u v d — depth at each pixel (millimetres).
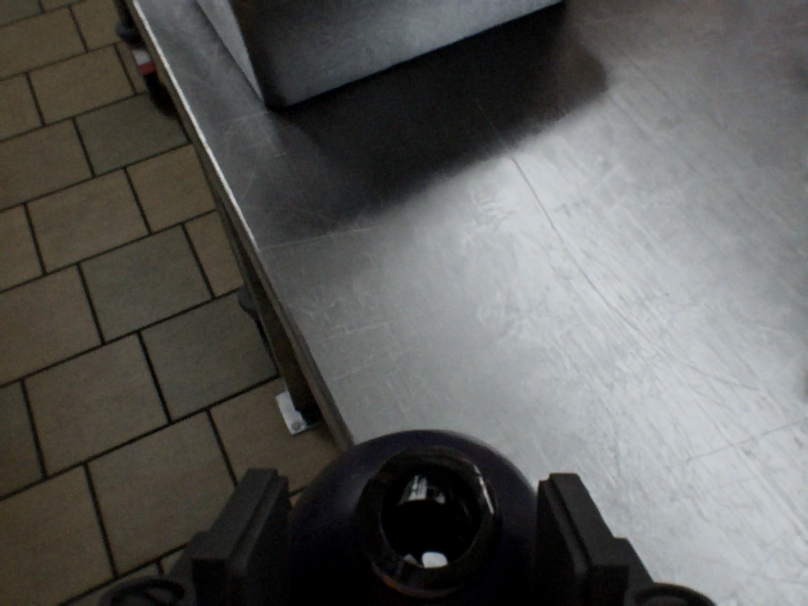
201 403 1341
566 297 398
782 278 400
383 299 401
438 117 475
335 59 470
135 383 1368
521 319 391
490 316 393
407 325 391
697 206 428
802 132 457
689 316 389
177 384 1363
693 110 470
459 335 387
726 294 395
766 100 473
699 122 465
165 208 1594
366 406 367
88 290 1486
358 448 166
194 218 1579
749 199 430
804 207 425
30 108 1779
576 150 455
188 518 1228
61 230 1571
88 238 1557
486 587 144
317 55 460
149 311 1453
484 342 384
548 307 394
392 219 430
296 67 460
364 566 129
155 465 1280
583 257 411
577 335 385
